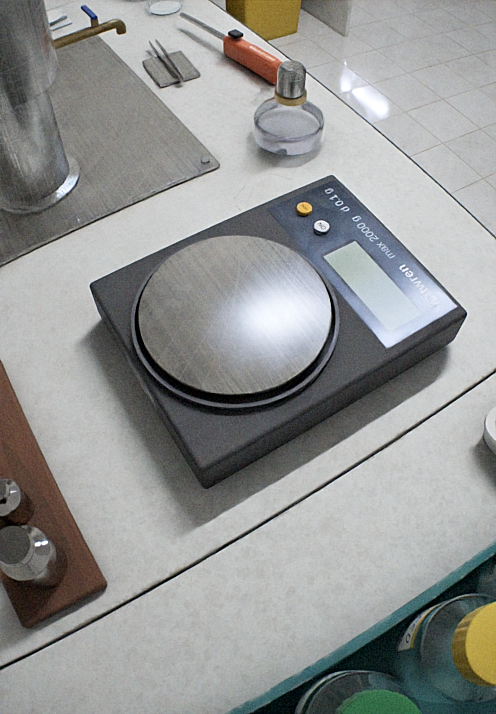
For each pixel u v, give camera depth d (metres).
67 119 0.653
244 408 0.414
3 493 0.375
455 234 0.571
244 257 0.469
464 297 0.531
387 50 2.285
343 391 0.429
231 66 0.717
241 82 0.698
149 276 0.469
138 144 0.626
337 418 0.469
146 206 0.585
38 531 0.367
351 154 0.628
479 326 0.515
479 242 0.566
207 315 0.441
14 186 0.553
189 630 0.386
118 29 0.507
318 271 0.473
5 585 0.387
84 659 0.373
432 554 0.413
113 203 0.579
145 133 0.636
